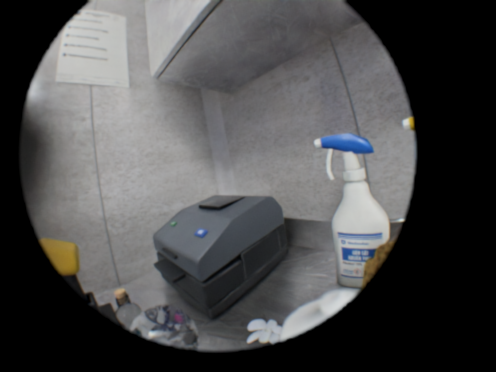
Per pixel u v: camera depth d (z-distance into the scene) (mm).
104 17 510
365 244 229
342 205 267
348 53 368
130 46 563
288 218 455
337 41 382
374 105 343
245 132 636
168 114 618
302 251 407
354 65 363
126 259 450
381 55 312
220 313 262
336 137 273
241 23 321
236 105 658
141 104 560
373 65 331
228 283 275
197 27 320
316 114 446
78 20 450
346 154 263
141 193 513
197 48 377
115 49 526
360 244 235
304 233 422
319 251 387
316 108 445
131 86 547
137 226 488
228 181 716
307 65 448
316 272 315
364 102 358
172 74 463
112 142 485
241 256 306
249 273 308
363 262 229
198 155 670
